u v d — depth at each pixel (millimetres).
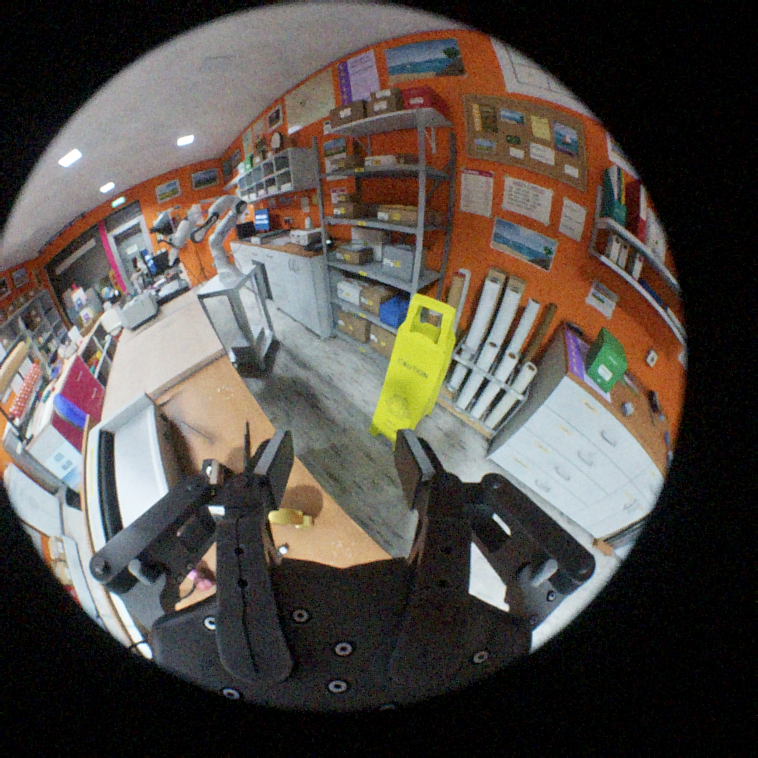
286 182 1753
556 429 595
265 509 62
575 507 456
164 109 550
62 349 893
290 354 2071
